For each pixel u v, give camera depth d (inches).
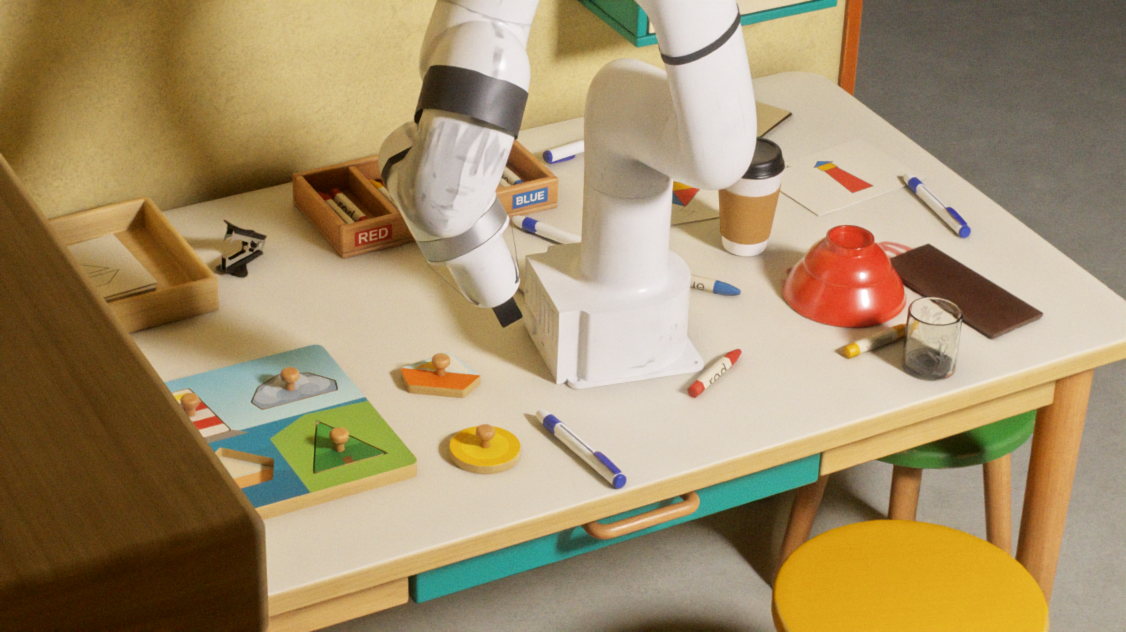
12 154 96.71
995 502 110.36
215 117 100.45
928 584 96.58
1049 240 143.46
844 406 90.33
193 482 14.14
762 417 89.56
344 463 85.36
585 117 88.31
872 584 96.49
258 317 94.04
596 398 90.24
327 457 85.63
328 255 98.03
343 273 96.92
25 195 16.87
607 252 89.78
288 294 95.49
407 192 79.76
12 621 13.34
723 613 113.79
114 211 98.04
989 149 152.61
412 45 103.42
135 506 13.93
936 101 157.80
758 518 119.99
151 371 15.12
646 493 86.14
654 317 90.28
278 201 101.48
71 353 15.22
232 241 95.86
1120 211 146.67
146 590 13.69
